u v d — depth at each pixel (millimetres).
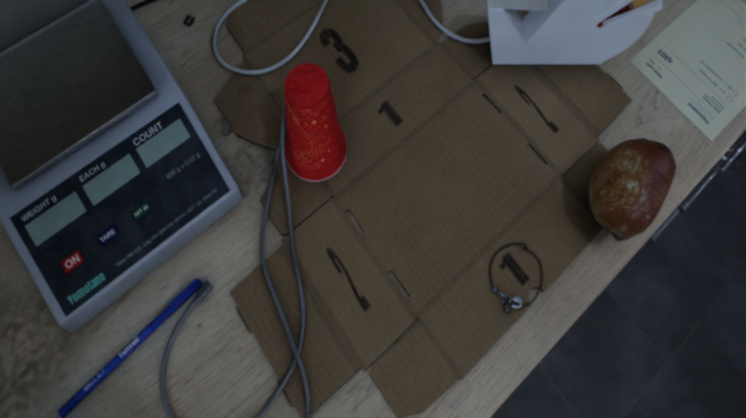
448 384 546
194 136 595
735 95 704
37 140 559
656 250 1603
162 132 587
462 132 667
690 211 1658
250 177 638
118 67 599
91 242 551
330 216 617
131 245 560
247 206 623
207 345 558
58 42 611
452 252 603
